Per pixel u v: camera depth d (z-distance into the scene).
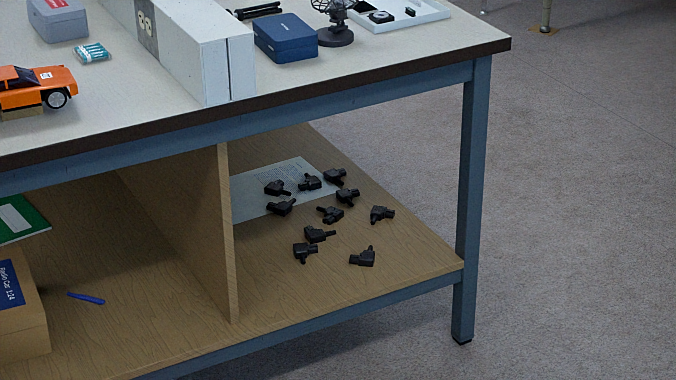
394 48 2.076
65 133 1.781
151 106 1.866
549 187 3.122
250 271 2.347
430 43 2.095
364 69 1.992
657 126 3.447
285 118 1.982
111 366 2.075
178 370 2.127
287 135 2.898
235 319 2.182
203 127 1.906
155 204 2.469
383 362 2.451
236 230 2.491
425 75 2.096
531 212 3.004
